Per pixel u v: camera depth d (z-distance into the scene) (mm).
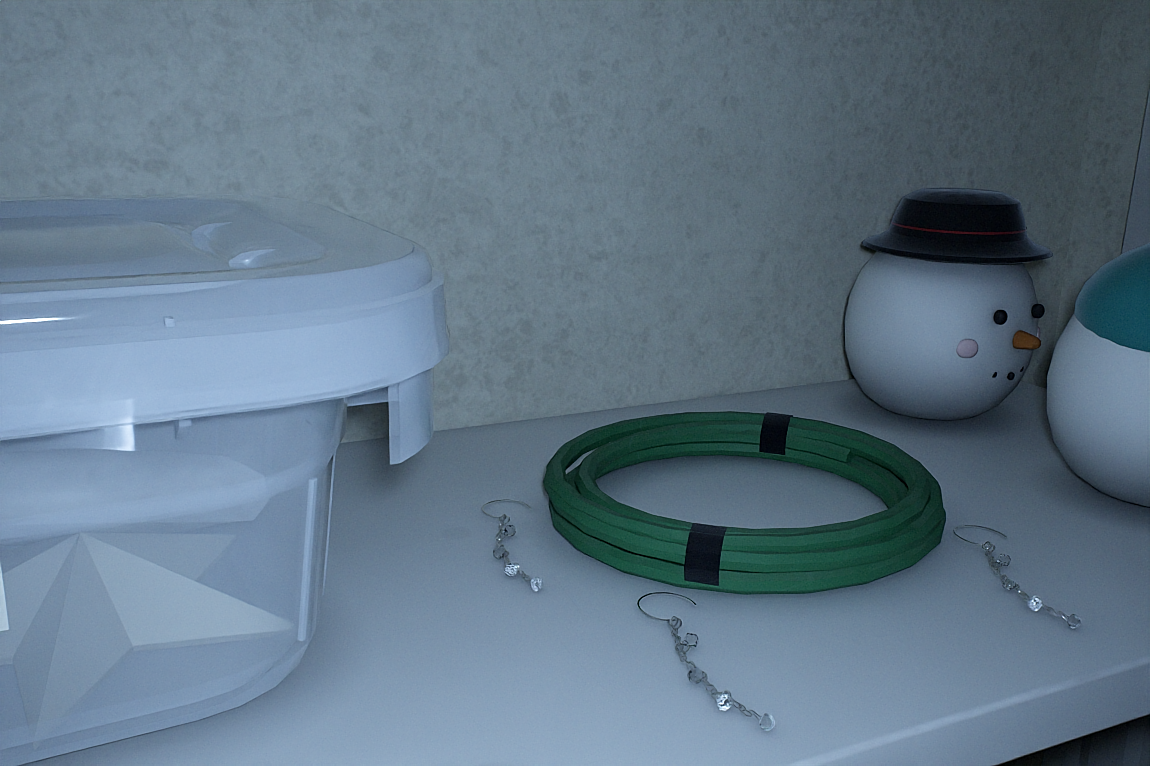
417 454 502
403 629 342
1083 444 449
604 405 582
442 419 541
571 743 285
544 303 551
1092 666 331
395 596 364
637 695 308
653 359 589
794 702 307
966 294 529
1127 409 428
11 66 422
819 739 290
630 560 380
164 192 458
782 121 588
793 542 368
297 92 471
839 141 608
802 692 312
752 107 577
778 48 575
